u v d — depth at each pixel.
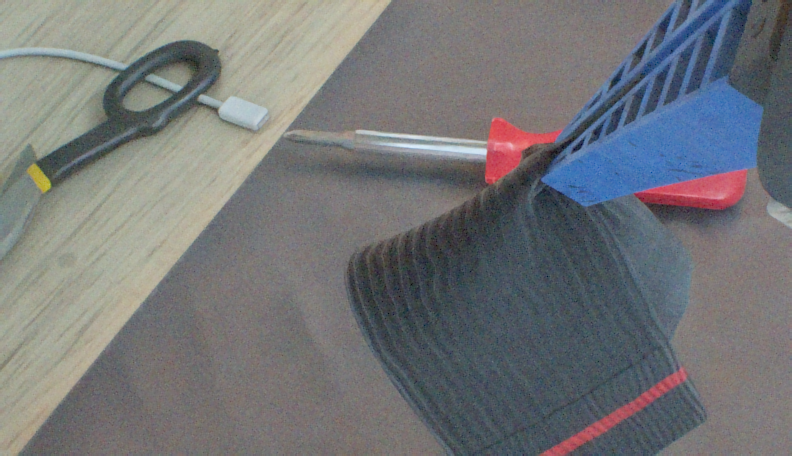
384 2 0.729
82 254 0.642
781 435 0.549
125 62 0.719
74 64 0.722
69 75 0.717
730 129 0.289
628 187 0.348
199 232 0.643
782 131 0.234
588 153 0.339
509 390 0.419
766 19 0.268
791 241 0.607
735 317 0.585
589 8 0.710
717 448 0.548
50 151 0.685
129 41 0.729
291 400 0.581
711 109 0.284
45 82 0.716
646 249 0.417
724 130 0.290
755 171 0.633
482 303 0.386
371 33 0.714
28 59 0.728
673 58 0.311
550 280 0.392
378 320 0.386
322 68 0.702
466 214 0.371
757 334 0.579
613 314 0.411
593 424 0.443
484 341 0.398
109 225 0.651
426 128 0.669
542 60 0.690
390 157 0.660
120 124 0.677
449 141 0.634
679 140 0.307
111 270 0.634
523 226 0.375
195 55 0.704
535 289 0.392
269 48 0.715
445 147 0.633
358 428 0.569
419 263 0.376
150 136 0.684
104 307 0.622
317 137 0.647
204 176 0.665
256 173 0.662
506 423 0.430
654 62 0.329
